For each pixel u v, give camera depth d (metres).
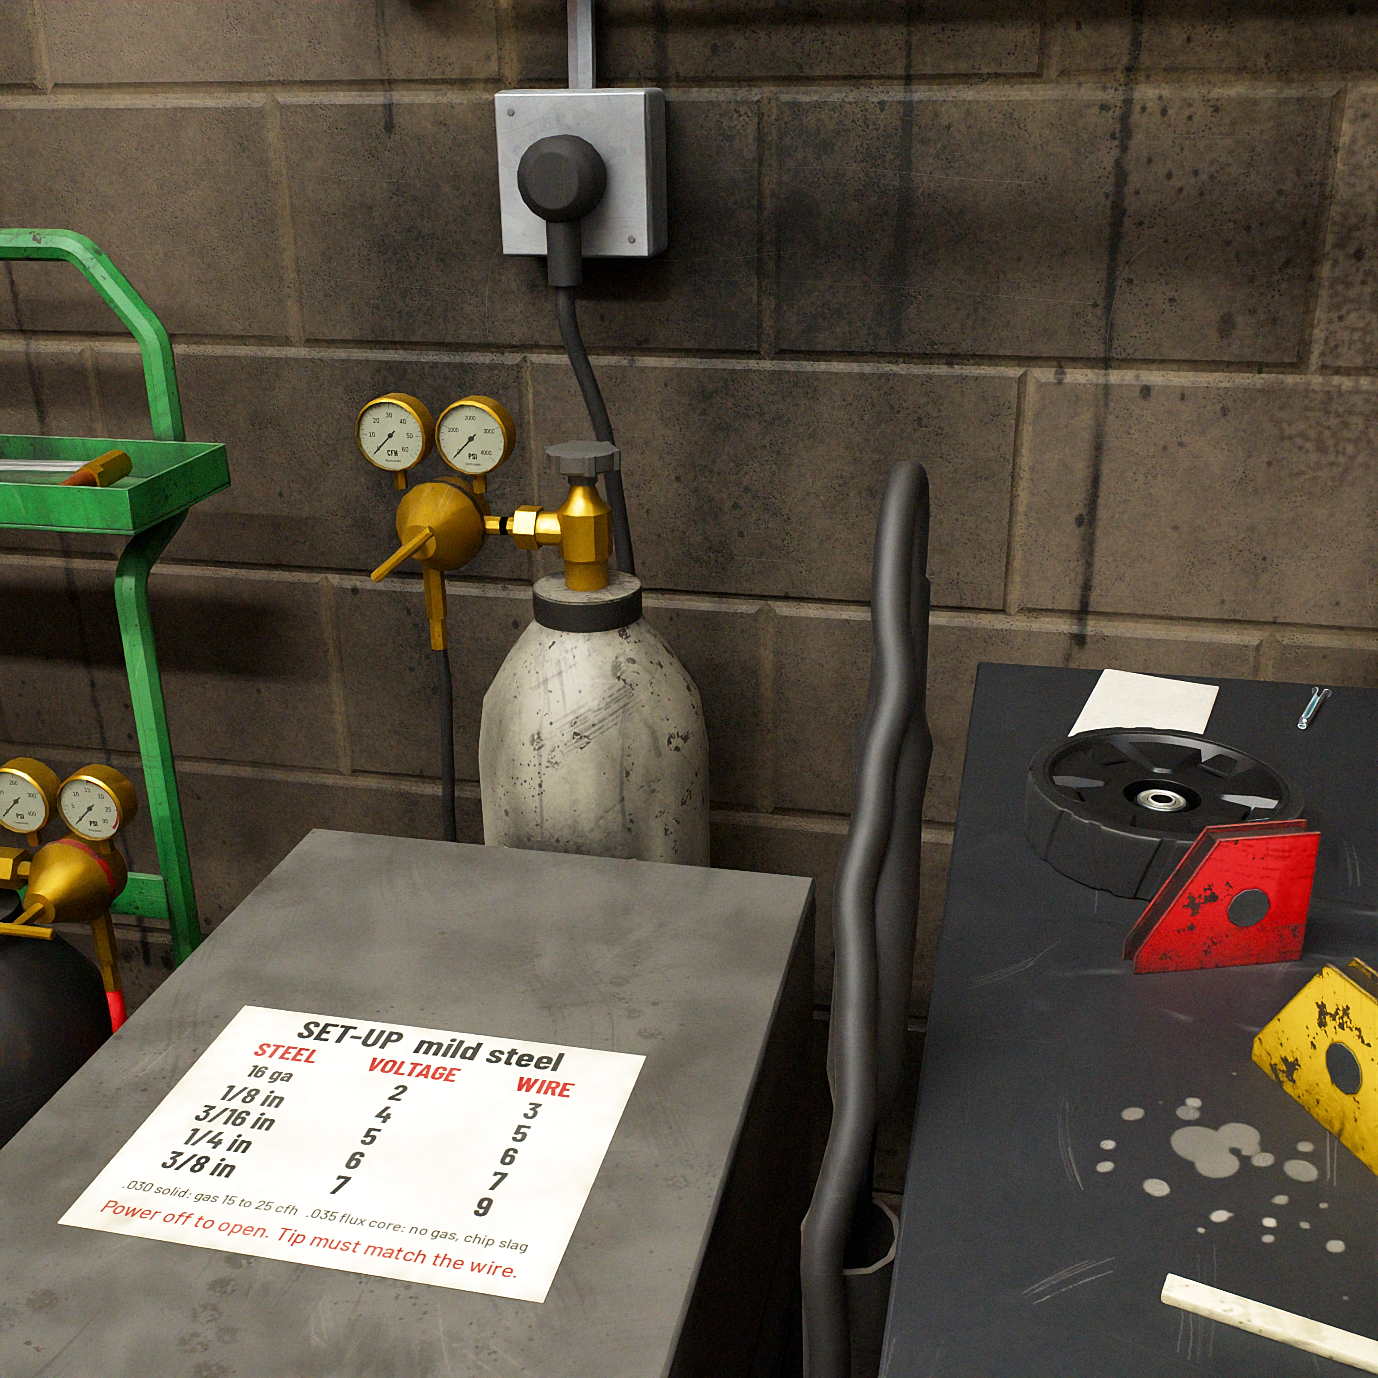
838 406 1.210
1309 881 0.771
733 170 1.161
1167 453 1.168
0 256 1.205
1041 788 0.888
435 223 1.227
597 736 1.084
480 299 1.243
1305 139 1.067
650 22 1.134
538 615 1.113
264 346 1.304
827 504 1.243
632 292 1.213
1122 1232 0.608
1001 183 1.121
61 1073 1.204
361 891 1.042
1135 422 1.164
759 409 1.226
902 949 0.669
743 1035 0.882
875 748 0.675
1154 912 0.780
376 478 1.324
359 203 1.235
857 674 1.292
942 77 1.105
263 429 1.331
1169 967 0.780
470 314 1.249
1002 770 1.005
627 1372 0.656
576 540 1.092
